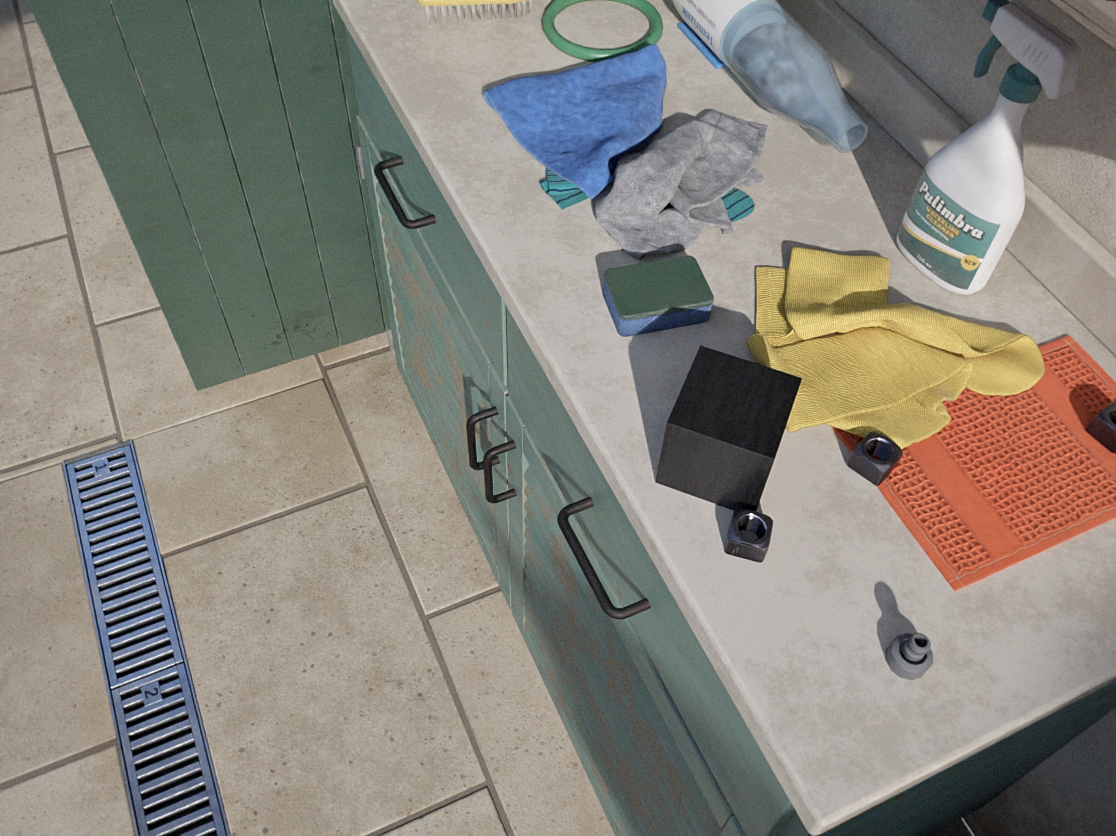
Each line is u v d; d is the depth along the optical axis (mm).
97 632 1693
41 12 1332
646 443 884
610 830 1524
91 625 1702
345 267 1911
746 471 795
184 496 1859
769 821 803
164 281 1753
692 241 1031
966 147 912
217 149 1600
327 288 1932
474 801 1543
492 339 1144
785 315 975
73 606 1721
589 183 1048
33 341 2074
